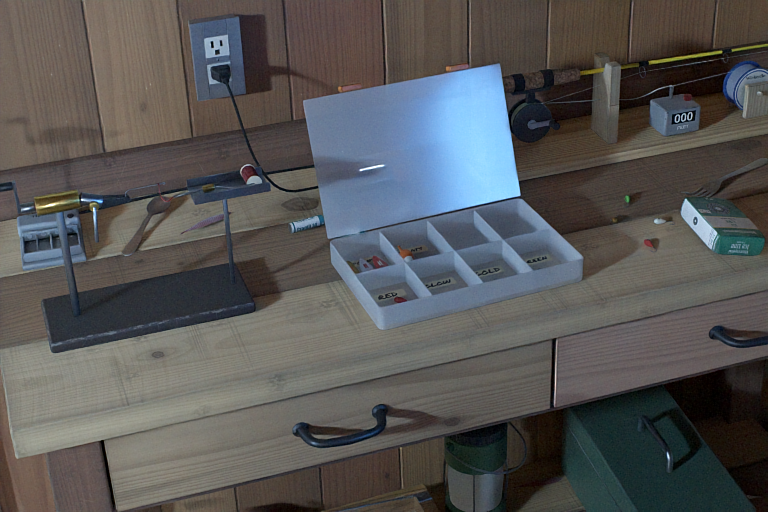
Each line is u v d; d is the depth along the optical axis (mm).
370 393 1609
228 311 1621
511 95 2036
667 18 2087
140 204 1895
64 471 1529
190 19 1838
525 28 2014
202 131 1923
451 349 1590
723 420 2465
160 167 1904
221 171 1938
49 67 1805
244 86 1883
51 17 1774
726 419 2458
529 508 2276
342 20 1912
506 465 2212
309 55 1921
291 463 1620
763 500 2269
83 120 1857
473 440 2132
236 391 1518
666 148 1970
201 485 1592
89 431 1480
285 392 1541
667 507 2033
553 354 1686
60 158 1872
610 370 1717
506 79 1890
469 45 1999
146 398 1491
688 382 2478
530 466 2372
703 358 1761
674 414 2233
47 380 1528
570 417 2263
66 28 1788
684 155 1968
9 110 1816
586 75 2063
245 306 1626
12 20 1759
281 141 1947
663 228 1781
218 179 1618
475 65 2016
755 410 2460
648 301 1655
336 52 1933
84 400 1492
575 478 2288
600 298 1636
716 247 1687
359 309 1635
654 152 1967
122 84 1851
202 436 1559
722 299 1694
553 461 2382
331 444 1570
